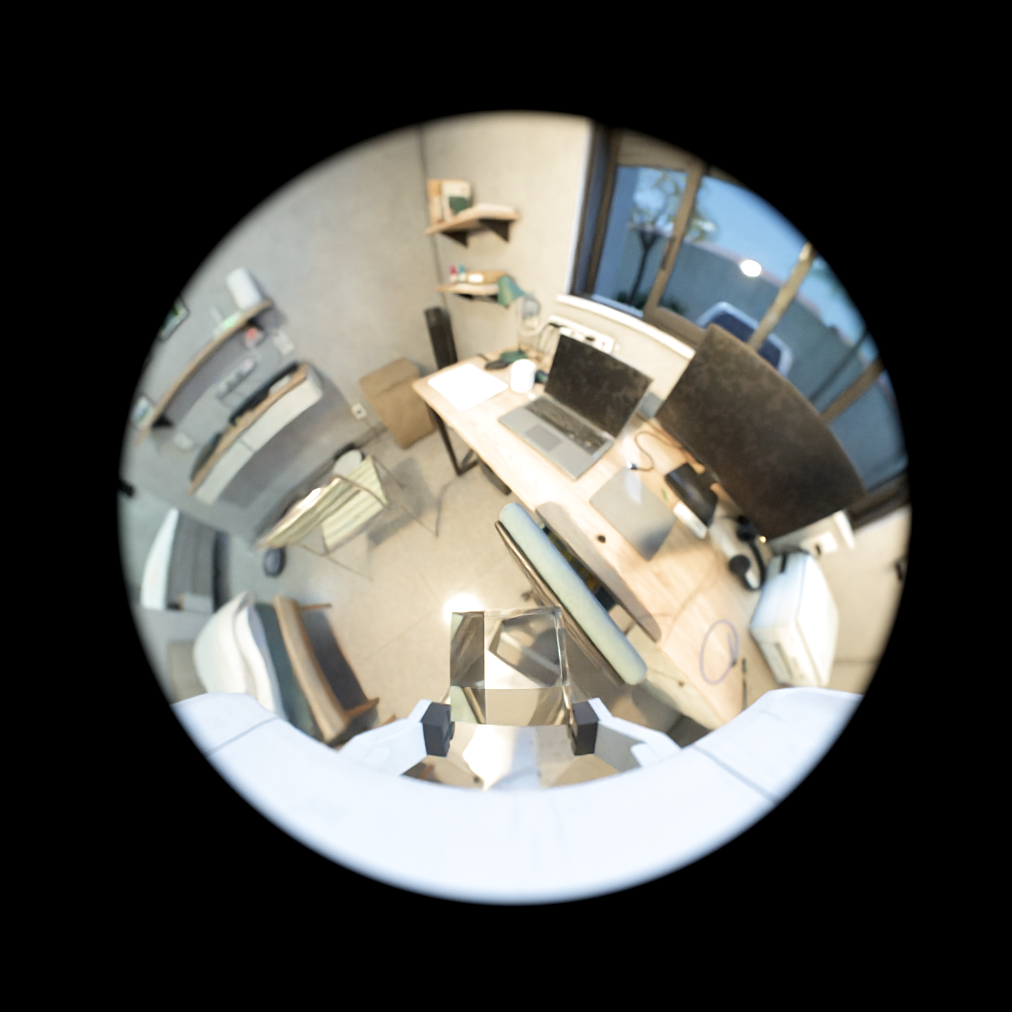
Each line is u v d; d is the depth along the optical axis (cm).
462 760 30.6
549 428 57.6
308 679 46.7
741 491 35.7
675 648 33.0
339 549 114.1
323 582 103.0
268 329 43.0
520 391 67.6
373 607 99.9
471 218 32.1
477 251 58.3
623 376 42.9
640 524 46.2
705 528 44.1
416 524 124.2
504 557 116.6
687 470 53.4
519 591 108.3
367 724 65.9
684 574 40.6
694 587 39.0
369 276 62.3
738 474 34.9
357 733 61.4
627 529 45.6
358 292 66.3
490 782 17.6
